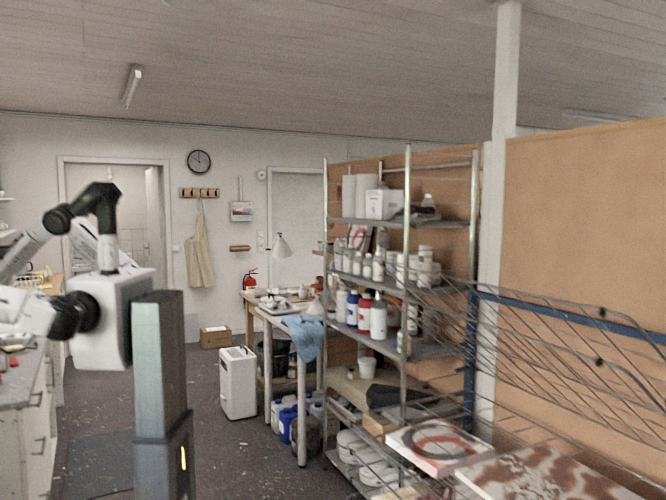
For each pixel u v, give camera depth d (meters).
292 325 2.901
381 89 3.674
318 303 3.301
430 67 3.058
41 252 4.880
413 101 4.118
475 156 2.182
